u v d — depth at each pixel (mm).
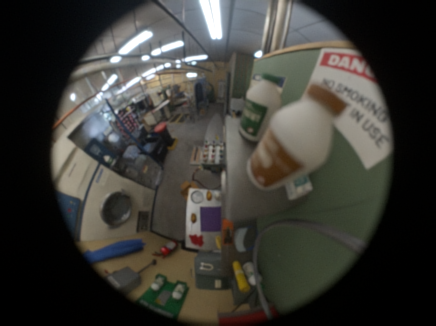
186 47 778
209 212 682
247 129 199
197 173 1855
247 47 838
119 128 678
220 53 1461
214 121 1516
